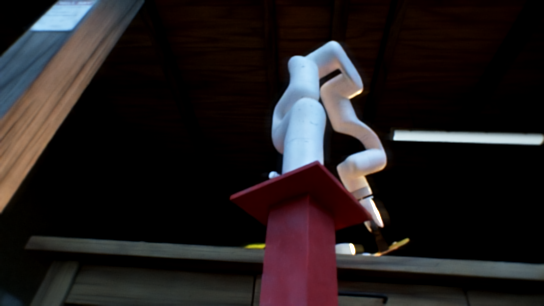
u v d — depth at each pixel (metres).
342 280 0.912
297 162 0.798
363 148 3.895
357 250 6.738
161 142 4.356
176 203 5.822
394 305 0.866
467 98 3.346
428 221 5.664
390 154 4.202
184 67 3.287
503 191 4.435
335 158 4.360
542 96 3.254
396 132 3.069
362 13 2.687
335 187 0.701
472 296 0.875
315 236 0.671
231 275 0.937
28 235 4.141
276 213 0.736
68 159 4.648
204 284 0.924
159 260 0.936
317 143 0.849
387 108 3.542
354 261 0.891
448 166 4.320
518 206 5.027
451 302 0.865
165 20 2.873
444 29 2.750
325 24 2.792
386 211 5.482
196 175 4.985
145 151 4.556
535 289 0.880
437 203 5.135
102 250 0.941
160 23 2.869
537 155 3.763
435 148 4.036
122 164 4.883
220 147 4.350
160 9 2.791
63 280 0.931
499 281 0.864
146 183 4.988
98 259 0.963
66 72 1.201
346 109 1.174
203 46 3.067
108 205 5.736
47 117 1.119
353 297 0.883
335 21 2.403
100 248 0.945
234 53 3.105
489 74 2.980
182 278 0.937
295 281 0.608
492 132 3.017
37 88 1.073
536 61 2.935
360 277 0.911
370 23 2.754
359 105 3.537
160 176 5.089
